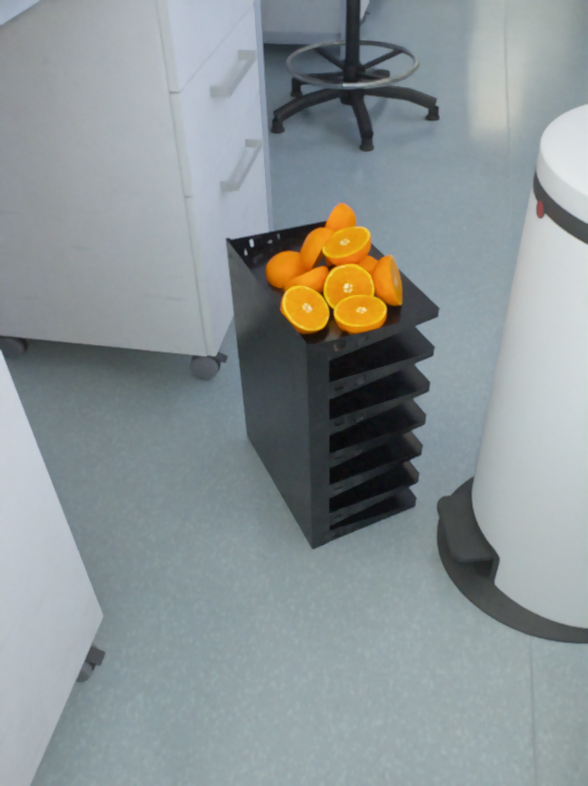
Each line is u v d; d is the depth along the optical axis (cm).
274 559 124.1
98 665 110.9
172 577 122.1
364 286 104.0
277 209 214.4
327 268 106.6
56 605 91.8
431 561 122.7
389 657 110.3
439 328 169.8
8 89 120.1
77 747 102.0
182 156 122.2
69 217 134.6
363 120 240.3
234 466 140.0
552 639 111.2
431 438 143.8
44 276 145.2
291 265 111.0
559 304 81.7
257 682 108.1
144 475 139.1
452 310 174.8
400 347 109.8
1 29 113.6
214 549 126.0
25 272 145.5
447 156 236.7
